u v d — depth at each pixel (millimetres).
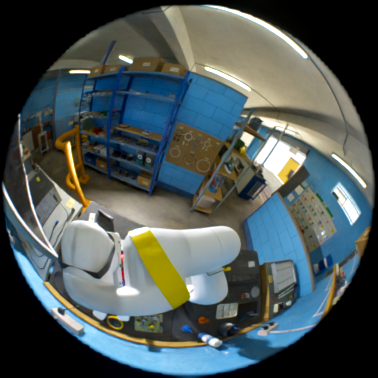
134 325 182
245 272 586
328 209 985
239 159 3656
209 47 595
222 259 137
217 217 2145
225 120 1243
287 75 390
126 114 1264
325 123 464
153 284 77
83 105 1546
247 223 2149
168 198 2029
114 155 1445
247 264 643
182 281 89
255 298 456
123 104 1110
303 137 1725
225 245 145
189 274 115
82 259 58
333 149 640
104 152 1412
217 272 180
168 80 919
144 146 1373
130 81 873
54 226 290
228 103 1078
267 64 450
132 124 1380
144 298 62
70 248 54
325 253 658
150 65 604
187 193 2159
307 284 345
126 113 1253
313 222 1364
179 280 89
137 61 532
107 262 85
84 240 71
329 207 971
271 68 481
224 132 1357
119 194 1638
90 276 54
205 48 648
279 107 1478
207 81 912
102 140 1555
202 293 154
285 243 1068
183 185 2053
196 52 832
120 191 1688
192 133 1419
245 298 459
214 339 141
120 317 177
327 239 765
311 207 1556
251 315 320
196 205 2002
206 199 1874
